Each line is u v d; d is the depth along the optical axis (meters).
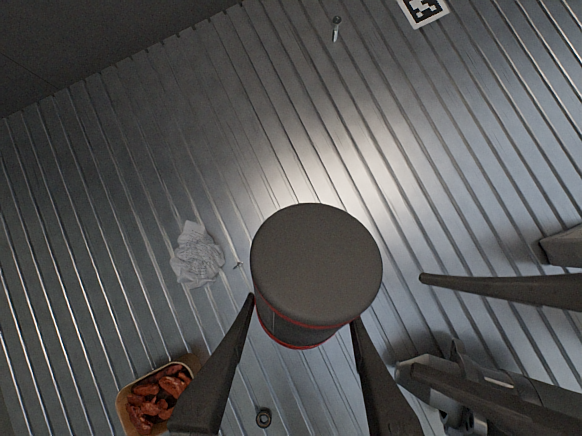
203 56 0.580
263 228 0.129
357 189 0.529
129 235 0.548
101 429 0.511
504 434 0.317
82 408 0.518
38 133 0.587
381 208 0.519
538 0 0.545
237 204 0.540
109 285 0.540
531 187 0.504
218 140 0.557
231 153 0.565
